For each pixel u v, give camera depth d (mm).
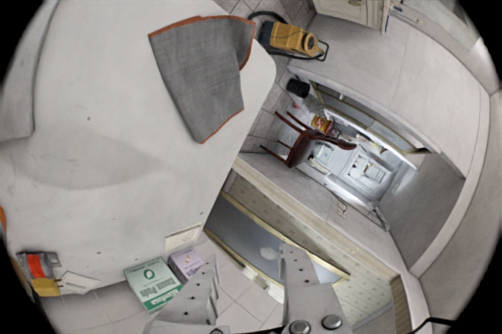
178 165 221
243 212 1539
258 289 417
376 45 988
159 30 100
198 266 347
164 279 255
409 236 1147
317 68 1345
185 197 270
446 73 551
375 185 3383
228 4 687
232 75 191
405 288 530
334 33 1205
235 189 1818
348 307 1049
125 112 124
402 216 1580
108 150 126
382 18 651
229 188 1849
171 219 270
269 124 1922
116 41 78
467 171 486
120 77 102
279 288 1507
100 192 134
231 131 272
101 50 72
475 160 394
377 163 3198
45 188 66
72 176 96
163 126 170
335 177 3806
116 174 146
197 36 132
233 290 381
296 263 75
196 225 354
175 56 130
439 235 645
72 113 77
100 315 111
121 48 86
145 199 199
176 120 180
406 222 1389
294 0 971
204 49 148
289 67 1496
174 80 145
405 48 811
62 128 72
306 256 81
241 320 291
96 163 119
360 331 778
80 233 118
